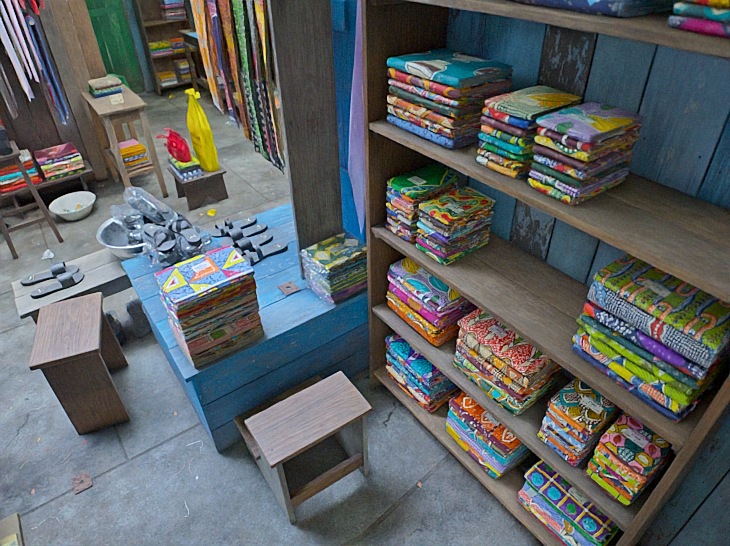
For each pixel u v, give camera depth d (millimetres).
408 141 1412
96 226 3604
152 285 2162
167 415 2216
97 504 1869
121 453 2055
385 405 2251
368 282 1938
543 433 1463
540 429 1516
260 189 4033
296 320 1962
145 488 1926
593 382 1174
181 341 1750
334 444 2088
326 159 1932
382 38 1416
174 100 6095
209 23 2109
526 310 1389
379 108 1535
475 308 1836
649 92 1123
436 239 1546
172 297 1595
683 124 1088
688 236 980
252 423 1657
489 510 1837
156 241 2130
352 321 2153
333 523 1810
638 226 1014
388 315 1962
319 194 1996
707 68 1004
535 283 1489
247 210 3750
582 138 996
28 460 2021
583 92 1260
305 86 1721
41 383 2372
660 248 946
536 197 1121
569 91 1291
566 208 1078
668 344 1014
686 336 983
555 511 1574
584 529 1467
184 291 1618
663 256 924
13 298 2923
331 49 1712
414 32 1474
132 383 2372
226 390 1886
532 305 1406
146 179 4239
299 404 1720
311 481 1950
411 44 1489
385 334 2155
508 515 1819
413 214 1632
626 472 1238
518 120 1122
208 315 1680
